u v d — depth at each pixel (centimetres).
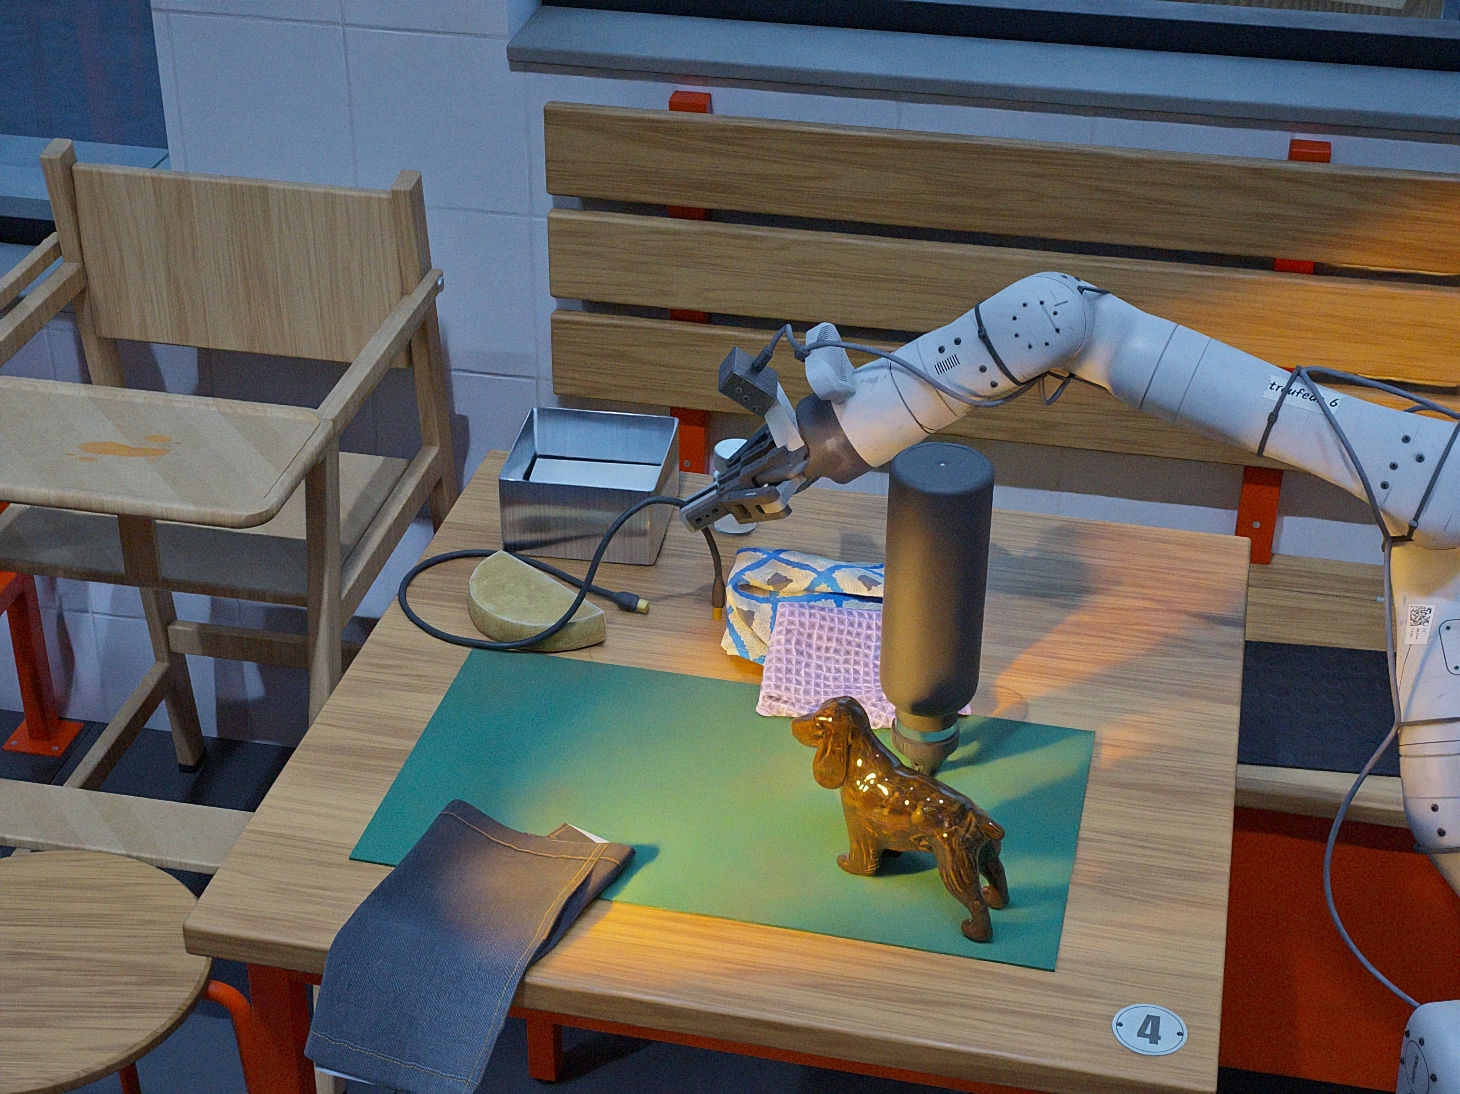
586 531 201.2
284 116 259.0
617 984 156.8
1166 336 174.5
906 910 163.1
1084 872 167.2
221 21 254.8
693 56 245.5
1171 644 192.4
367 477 251.7
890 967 158.4
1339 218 234.9
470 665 188.5
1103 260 242.9
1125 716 183.6
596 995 156.5
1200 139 239.2
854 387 181.0
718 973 157.8
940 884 165.5
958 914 162.7
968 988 156.7
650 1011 156.1
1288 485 256.9
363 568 237.0
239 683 301.2
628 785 175.1
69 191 247.8
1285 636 246.6
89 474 210.2
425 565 201.3
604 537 187.5
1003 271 245.1
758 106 247.1
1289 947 234.9
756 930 161.5
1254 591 254.1
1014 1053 151.5
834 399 180.8
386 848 168.5
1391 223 234.1
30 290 277.5
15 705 310.8
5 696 310.4
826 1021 153.9
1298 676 239.7
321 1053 158.0
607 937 160.8
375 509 246.1
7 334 238.1
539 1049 250.0
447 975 157.3
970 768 177.2
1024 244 248.9
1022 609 196.8
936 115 243.6
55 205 248.3
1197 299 242.3
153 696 284.2
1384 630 247.7
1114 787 175.8
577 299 257.2
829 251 247.9
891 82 241.6
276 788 174.9
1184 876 166.9
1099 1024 153.8
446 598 197.6
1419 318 238.5
